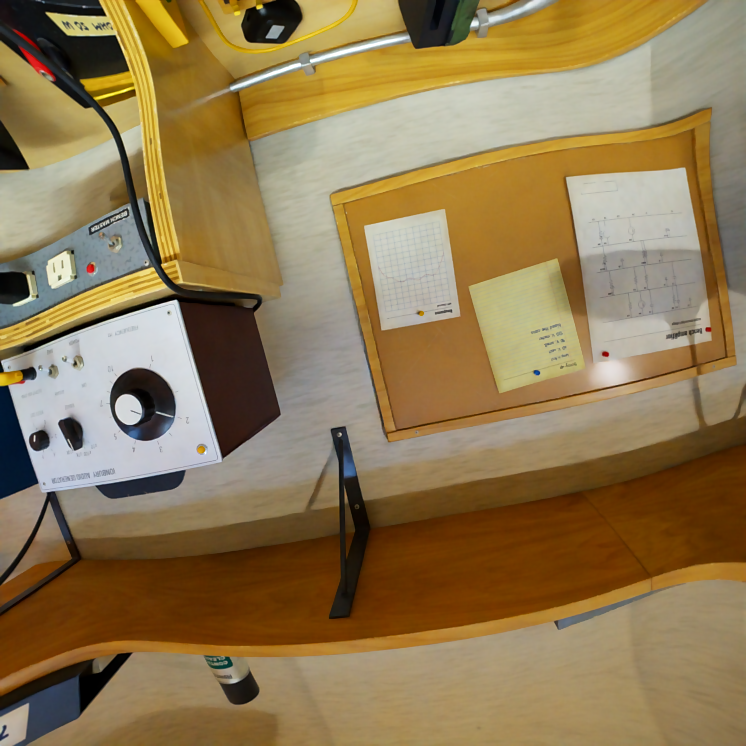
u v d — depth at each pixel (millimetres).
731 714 652
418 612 448
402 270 601
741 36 528
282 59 554
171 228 347
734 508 446
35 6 390
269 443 671
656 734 672
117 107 539
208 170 436
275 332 646
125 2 328
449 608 443
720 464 551
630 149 544
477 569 501
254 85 567
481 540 562
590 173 557
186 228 368
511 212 577
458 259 592
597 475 623
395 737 734
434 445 643
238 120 561
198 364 384
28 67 477
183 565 679
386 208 593
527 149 558
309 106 565
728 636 635
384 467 657
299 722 753
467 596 456
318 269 626
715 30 528
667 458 608
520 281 587
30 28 404
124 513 720
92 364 382
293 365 650
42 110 526
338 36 526
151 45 343
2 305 373
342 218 597
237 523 697
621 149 546
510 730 705
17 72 484
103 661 493
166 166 347
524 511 610
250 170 576
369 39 542
